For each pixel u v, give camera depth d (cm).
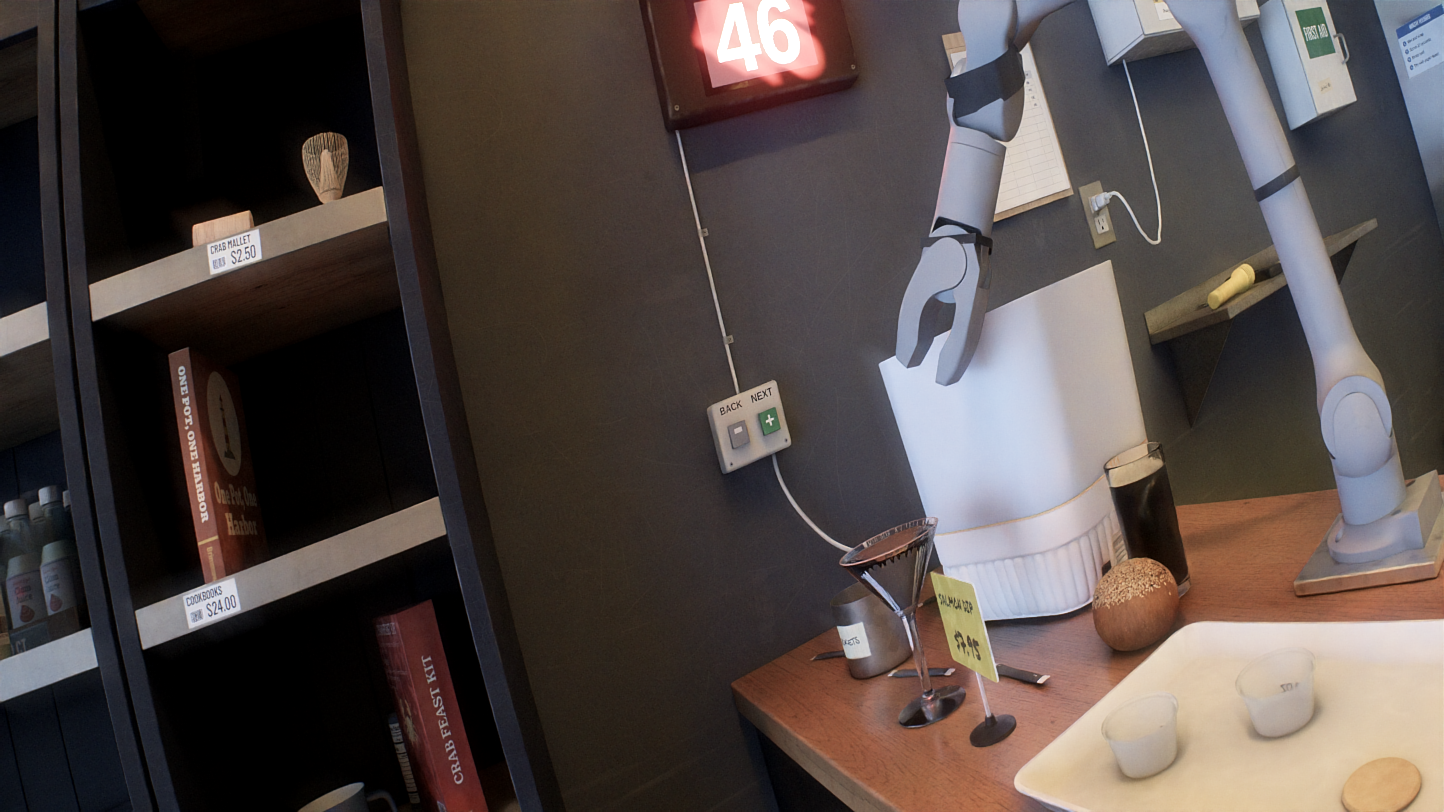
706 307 130.8
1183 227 184.1
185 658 67.9
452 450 77.9
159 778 57.2
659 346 126.2
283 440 97.1
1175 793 49.0
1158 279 177.2
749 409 126.2
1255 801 44.0
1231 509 98.5
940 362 82.5
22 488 77.1
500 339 115.3
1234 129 70.5
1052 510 89.0
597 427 119.6
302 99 105.7
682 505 123.2
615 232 126.2
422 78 116.1
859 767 75.0
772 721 99.1
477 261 115.6
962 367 84.8
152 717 58.1
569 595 113.0
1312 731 47.3
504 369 114.8
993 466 92.9
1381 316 219.2
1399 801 36.4
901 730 79.8
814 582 130.2
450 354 103.4
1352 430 62.0
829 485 134.5
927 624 110.8
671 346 127.0
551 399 117.2
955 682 86.4
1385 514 63.4
